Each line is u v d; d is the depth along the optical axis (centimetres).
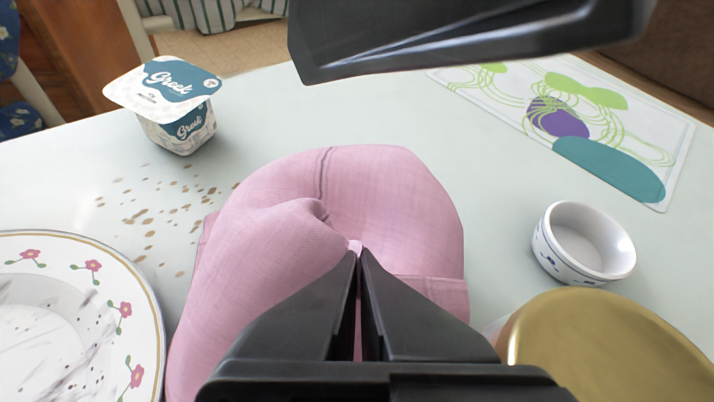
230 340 14.2
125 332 16.8
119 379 15.6
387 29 6.5
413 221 17.3
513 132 34.8
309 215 13.6
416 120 33.9
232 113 30.8
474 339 6.5
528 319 9.7
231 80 34.0
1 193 22.6
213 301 14.5
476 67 42.4
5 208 21.9
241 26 188.4
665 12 75.4
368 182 18.5
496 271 23.8
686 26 73.7
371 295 8.7
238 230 14.5
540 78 42.8
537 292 23.2
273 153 28.3
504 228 26.4
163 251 21.5
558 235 25.8
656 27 77.6
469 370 5.5
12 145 25.2
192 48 170.4
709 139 39.0
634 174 32.8
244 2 73.5
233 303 14.1
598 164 33.1
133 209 23.1
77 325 17.6
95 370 16.3
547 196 29.4
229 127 29.6
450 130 33.6
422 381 5.4
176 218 23.1
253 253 13.9
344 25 7.2
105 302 17.7
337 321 7.2
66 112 80.5
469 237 25.4
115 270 18.6
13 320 17.5
